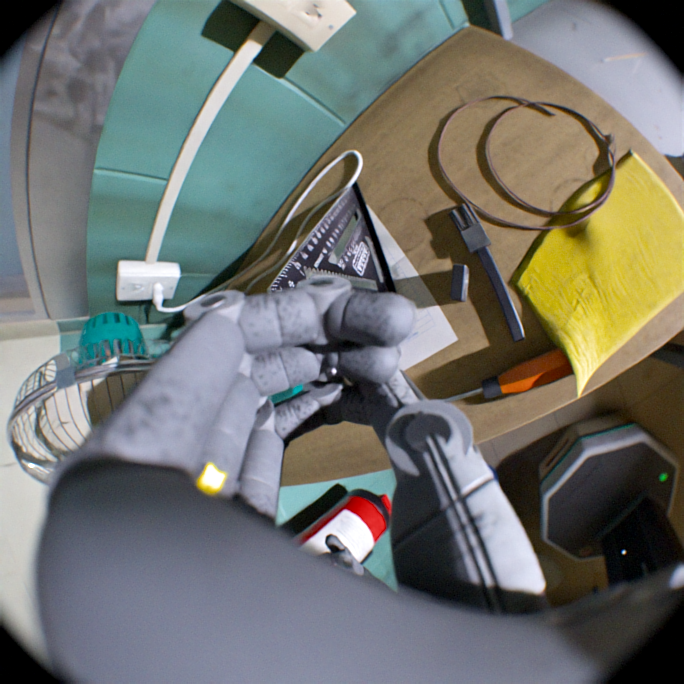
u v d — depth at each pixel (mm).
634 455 363
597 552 380
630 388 515
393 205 286
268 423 77
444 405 61
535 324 202
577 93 108
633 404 503
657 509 236
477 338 243
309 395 84
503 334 224
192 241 391
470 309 245
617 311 142
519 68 139
